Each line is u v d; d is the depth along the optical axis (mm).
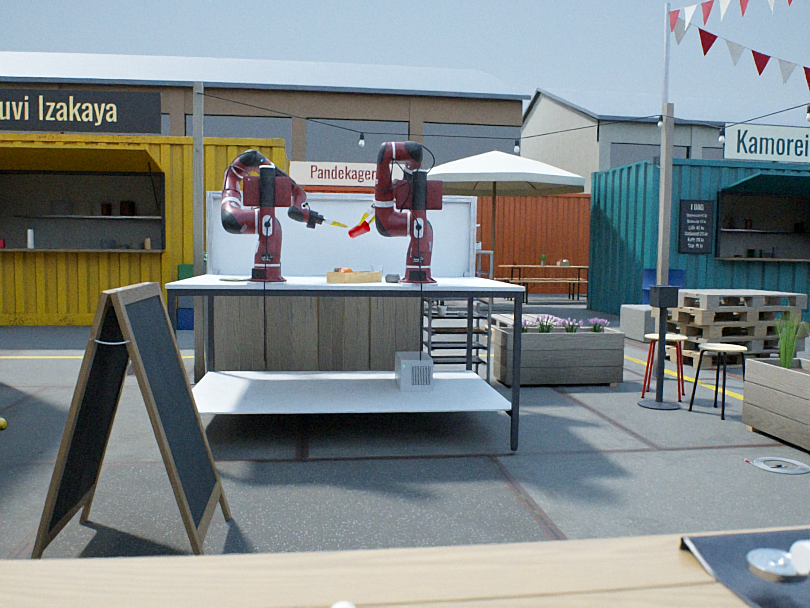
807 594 669
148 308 2464
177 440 2353
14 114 8962
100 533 2612
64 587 671
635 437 4107
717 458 3690
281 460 3578
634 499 3071
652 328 8326
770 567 668
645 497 3096
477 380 4641
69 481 2307
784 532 789
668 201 5923
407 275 3733
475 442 3970
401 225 3772
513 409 3793
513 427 3801
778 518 2843
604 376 5636
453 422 4424
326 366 5238
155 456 3598
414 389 4258
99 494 3025
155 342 2430
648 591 684
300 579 704
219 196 4737
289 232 4850
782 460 3636
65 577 692
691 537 775
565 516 2869
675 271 9237
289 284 3642
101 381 2368
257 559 747
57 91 9012
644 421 4498
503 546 790
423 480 3304
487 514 2885
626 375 6170
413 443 3933
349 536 2644
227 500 2995
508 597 676
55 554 2418
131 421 4303
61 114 9042
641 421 4497
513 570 730
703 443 3983
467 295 3714
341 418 4485
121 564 726
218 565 730
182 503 2188
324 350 5226
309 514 2857
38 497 2964
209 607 643
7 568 706
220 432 4094
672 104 5860
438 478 3336
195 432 2640
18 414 4406
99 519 2747
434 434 4131
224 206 3707
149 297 2495
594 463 3595
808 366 4270
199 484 2475
